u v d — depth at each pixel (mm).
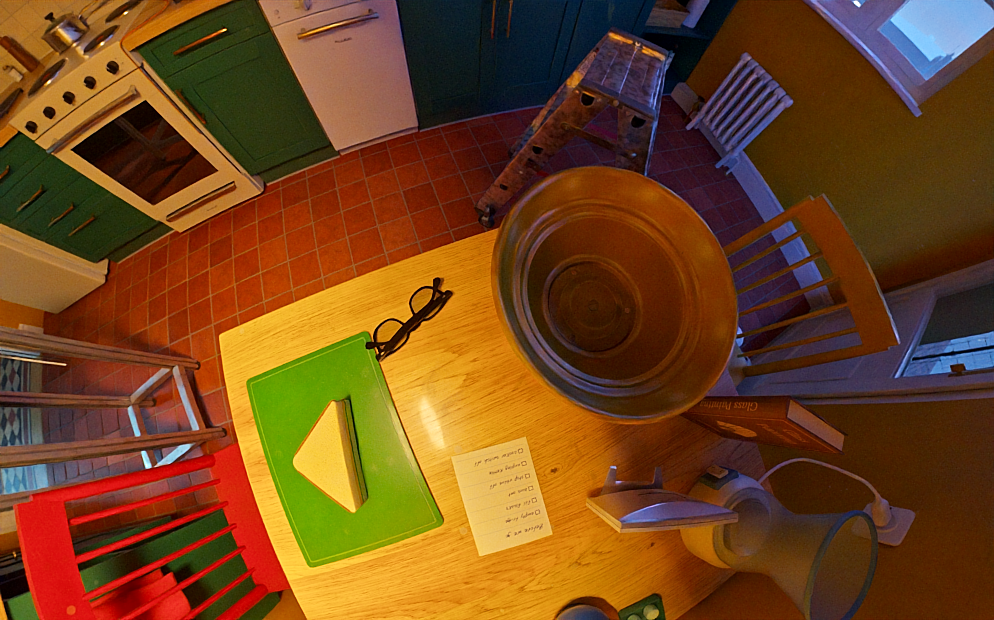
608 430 386
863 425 443
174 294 1054
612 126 1606
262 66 735
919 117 595
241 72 710
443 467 352
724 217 1508
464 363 394
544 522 341
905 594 139
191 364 934
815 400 660
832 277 480
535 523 340
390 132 1282
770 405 234
